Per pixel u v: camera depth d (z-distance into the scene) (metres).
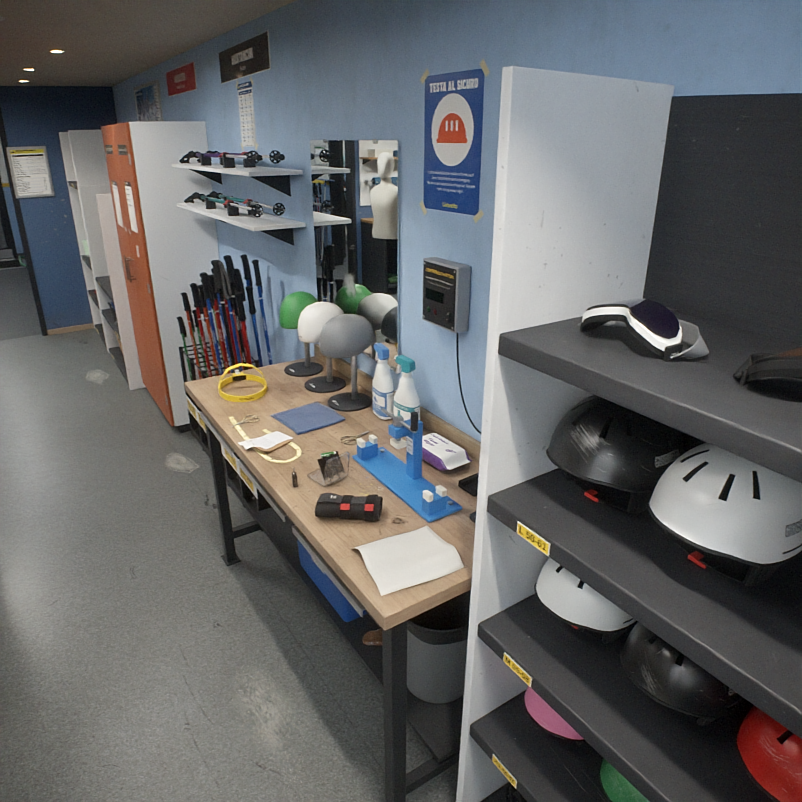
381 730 2.006
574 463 1.085
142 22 2.628
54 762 1.860
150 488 3.402
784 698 0.753
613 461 1.050
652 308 0.980
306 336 2.313
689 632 0.865
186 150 3.467
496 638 1.300
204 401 2.318
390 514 1.630
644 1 1.130
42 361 5.338
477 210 1.674
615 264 1.193
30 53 3.387
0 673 2.178
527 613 1.370
